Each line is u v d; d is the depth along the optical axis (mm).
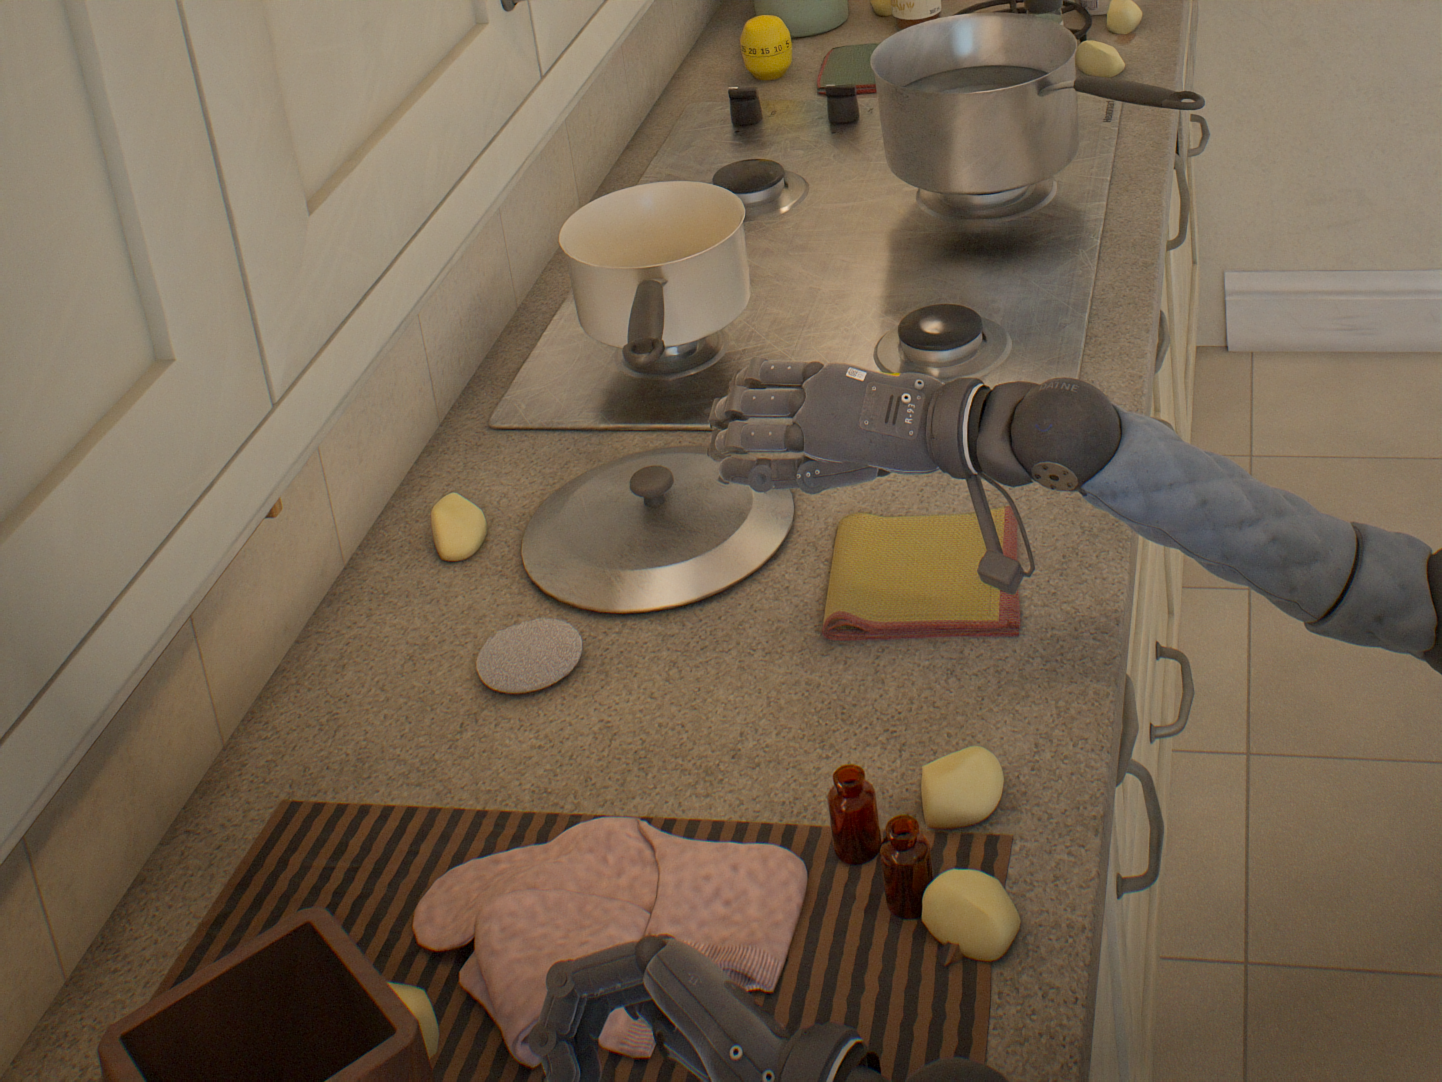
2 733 697
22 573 710
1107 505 1328
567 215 2130
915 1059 1134
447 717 1440
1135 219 2027
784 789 1339
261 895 1301
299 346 906
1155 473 1320
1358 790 2540
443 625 1538
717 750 1380
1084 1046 1141
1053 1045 1134
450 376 1829
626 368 1843
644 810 1335
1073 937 1202
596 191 2217
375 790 1380
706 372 1827
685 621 1511
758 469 1378
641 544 1565
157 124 800
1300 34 3305
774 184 2125
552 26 1222
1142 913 2047
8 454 717
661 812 1331
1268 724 2662
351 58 981
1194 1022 2248
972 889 1200
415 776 1388
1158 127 2221
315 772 1403
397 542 1644
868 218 2076
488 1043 1175
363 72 993
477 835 1329
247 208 865
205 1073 1048
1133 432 1334
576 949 1190
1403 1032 2210
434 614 1551
